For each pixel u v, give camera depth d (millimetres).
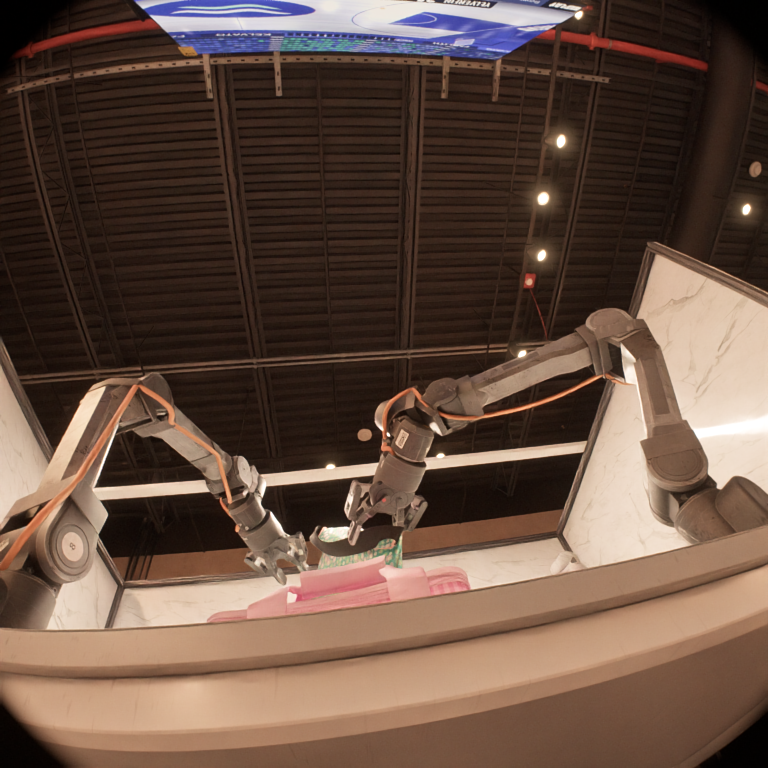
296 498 5945
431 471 6037
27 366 4311
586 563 1486
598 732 444
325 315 4552
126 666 215
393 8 1555
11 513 376
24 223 3590
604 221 4523
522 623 249
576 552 1550
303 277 4301
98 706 202
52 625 1016
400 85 3537
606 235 4614
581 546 1515
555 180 4150
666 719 495
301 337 4685
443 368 5149
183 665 219
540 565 1548
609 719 420
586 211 4394
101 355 4366
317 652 230
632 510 1231
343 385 5059
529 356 686
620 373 650
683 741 670
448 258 4439
